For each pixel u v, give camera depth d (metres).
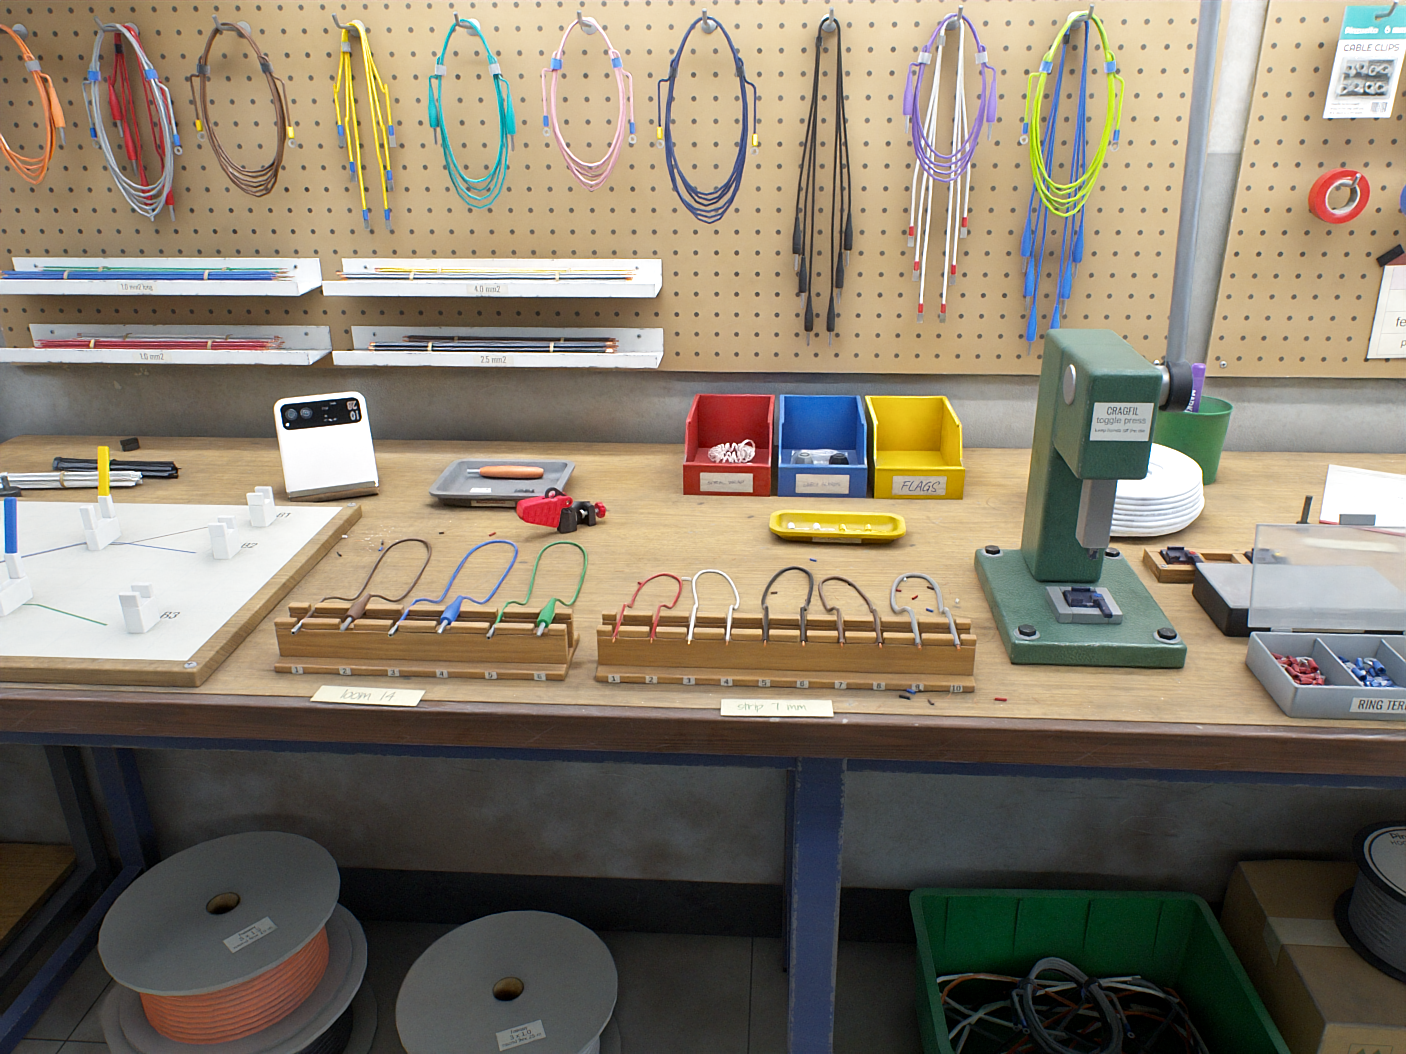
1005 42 1.191
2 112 1.292
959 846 1.633
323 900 1.448
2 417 1.462
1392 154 1.209
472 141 1.269
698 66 1.221
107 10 1.240
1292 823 1.577
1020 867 1.641
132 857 1.654
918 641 0.837
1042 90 1.174
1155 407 0.816
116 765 1.587
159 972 1.334
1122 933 1.546
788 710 0.814
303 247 1.332
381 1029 1.568
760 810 1.632
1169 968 1.566
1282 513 1.171
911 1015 1.584
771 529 1.104
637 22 1.208
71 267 1.340
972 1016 1.492
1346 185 1.180
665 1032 1.559
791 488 1.223
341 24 1.185
